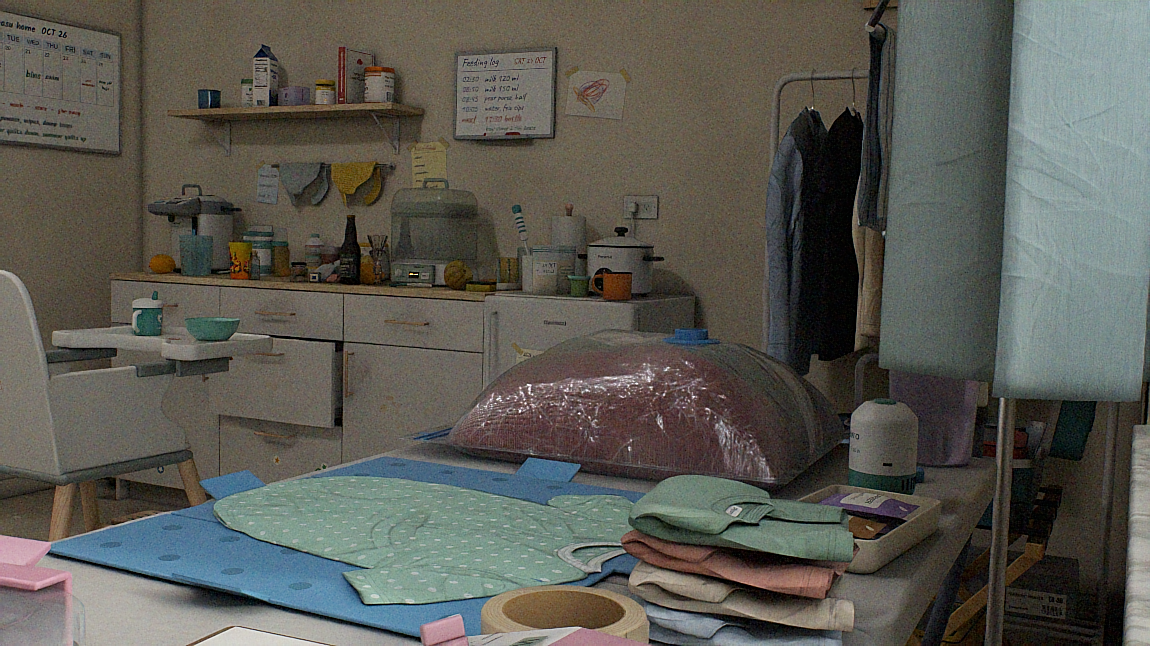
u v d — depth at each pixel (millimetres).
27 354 2156
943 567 1075
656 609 785
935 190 803
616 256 3385
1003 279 700
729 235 3554
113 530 1011
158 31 4594
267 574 895
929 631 1760
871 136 1834
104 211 4521
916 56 812
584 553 974
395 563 924
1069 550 3162
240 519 1044
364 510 1093
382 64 4109
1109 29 689
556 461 1300
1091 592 3143
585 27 3735
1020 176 697
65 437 2197
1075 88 692
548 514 1093
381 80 3963
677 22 3590
